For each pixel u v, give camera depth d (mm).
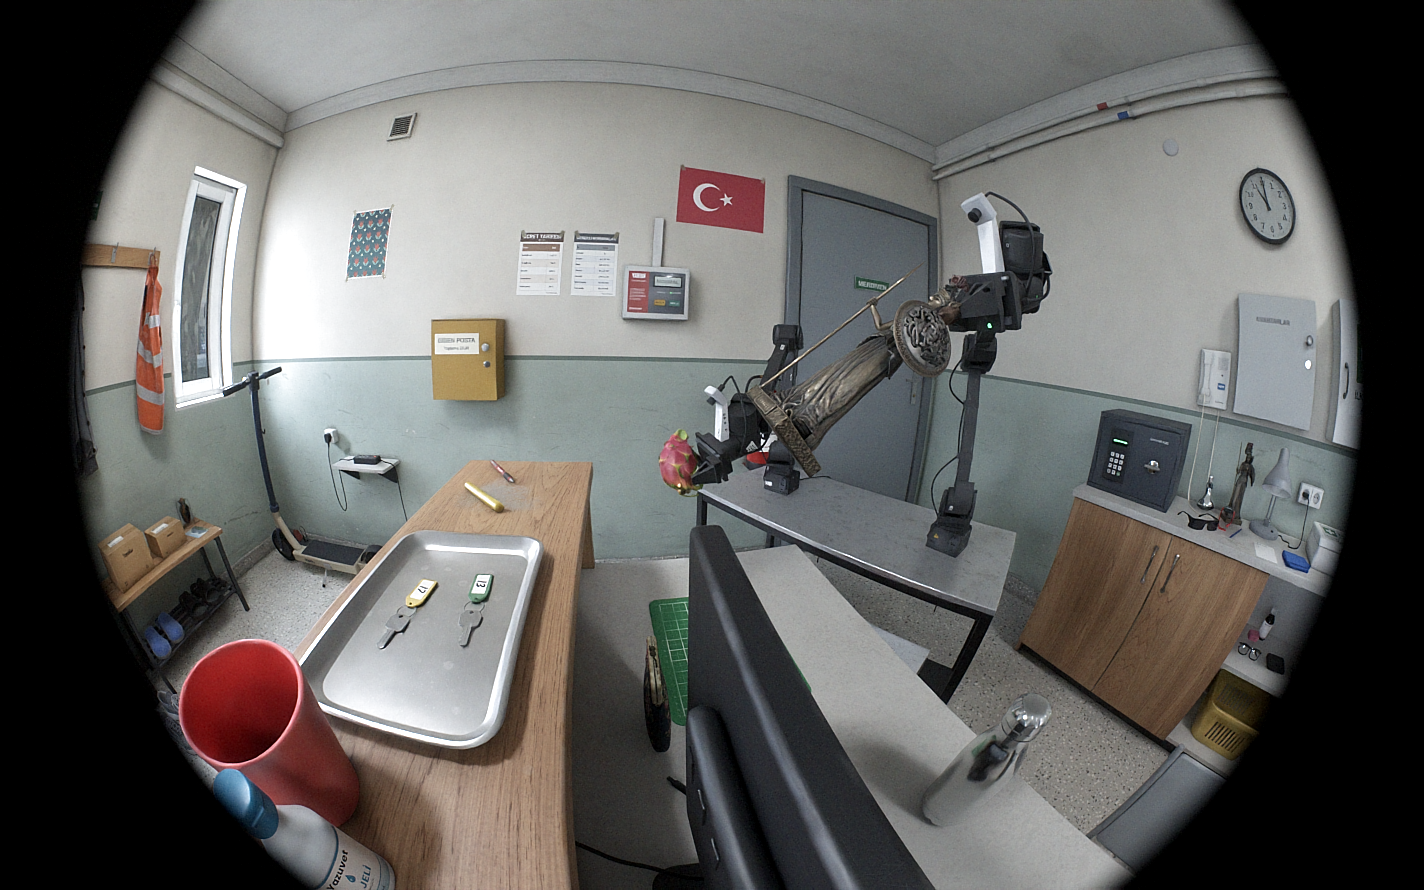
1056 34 630
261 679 61
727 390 1858
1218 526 392
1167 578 488
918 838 166
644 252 1659
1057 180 1207
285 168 965
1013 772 149
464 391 1410
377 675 162
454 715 160
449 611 268
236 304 895
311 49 531
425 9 701
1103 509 828
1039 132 1220
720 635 160
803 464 348
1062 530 1258
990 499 1744
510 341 1555
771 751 88
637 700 420
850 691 434
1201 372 613
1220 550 325
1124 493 798
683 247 1702
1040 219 1367
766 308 1852
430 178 1315
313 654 134
